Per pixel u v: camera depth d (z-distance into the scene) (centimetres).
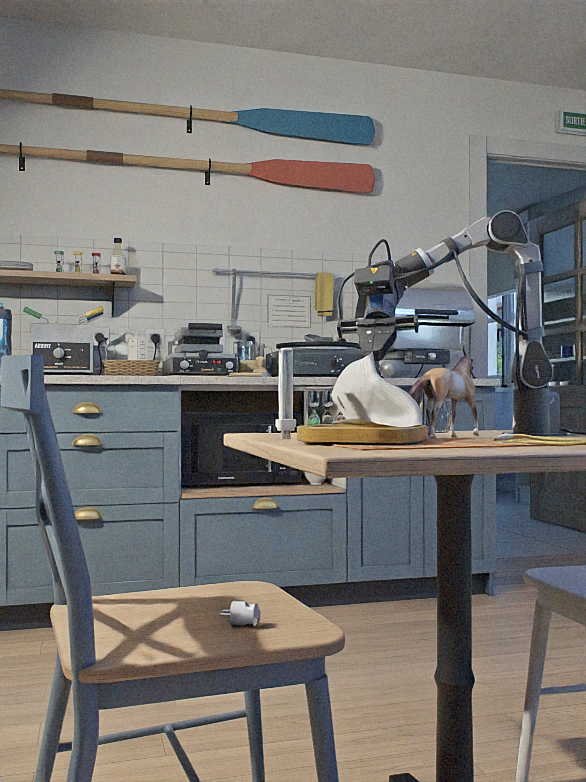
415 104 370.5
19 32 321.6
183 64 340.2
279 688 211.3
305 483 309.5
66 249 325.4
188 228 340.3
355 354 303.3
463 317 318.1
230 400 342.0
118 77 332.5
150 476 273.2
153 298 335.2
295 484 305.8
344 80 360.7
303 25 328.0
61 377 261.2
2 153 319.5
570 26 329.1
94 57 329.8
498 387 688.3
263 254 348.7
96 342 327.5
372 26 328.9
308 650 108.4
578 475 466.3
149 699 103.2
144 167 335.2
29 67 322.6
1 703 200.9
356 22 325.4
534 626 155.3
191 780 119.4
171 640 110.6
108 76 331.4
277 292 350.4
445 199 374.5
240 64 347.2
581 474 463.5
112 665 100.1
